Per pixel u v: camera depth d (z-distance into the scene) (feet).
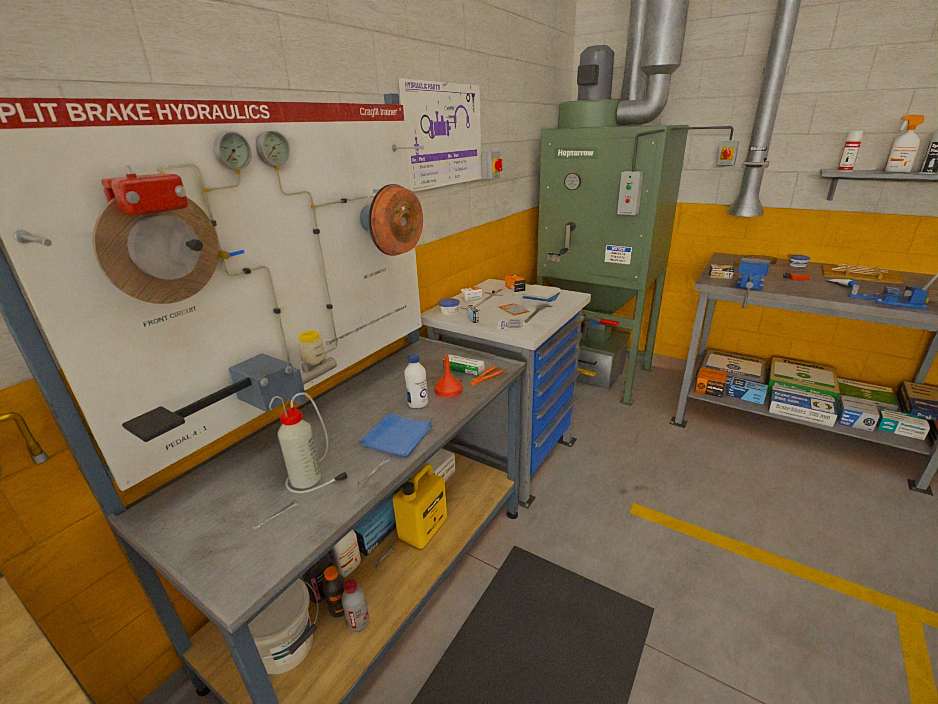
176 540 3.579
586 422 9.407
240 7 4.034
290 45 4.502
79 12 3.150
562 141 8.585
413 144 6.211
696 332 8.356
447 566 5.545
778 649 5.212
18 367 3.296
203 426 4.156
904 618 5.457
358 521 3.893
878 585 5.869
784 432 8.861
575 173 8.598
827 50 7.639
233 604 3.069
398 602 5.112
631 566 6.299
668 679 4.981
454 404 5.238
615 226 8.660
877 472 7.756
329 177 4.728
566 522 7.049
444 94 6.523
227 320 4.135
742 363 9.681
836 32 7.495
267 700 3.416
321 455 4.485
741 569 6.182
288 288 4.604
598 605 5.780
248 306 4.279
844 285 7.518
